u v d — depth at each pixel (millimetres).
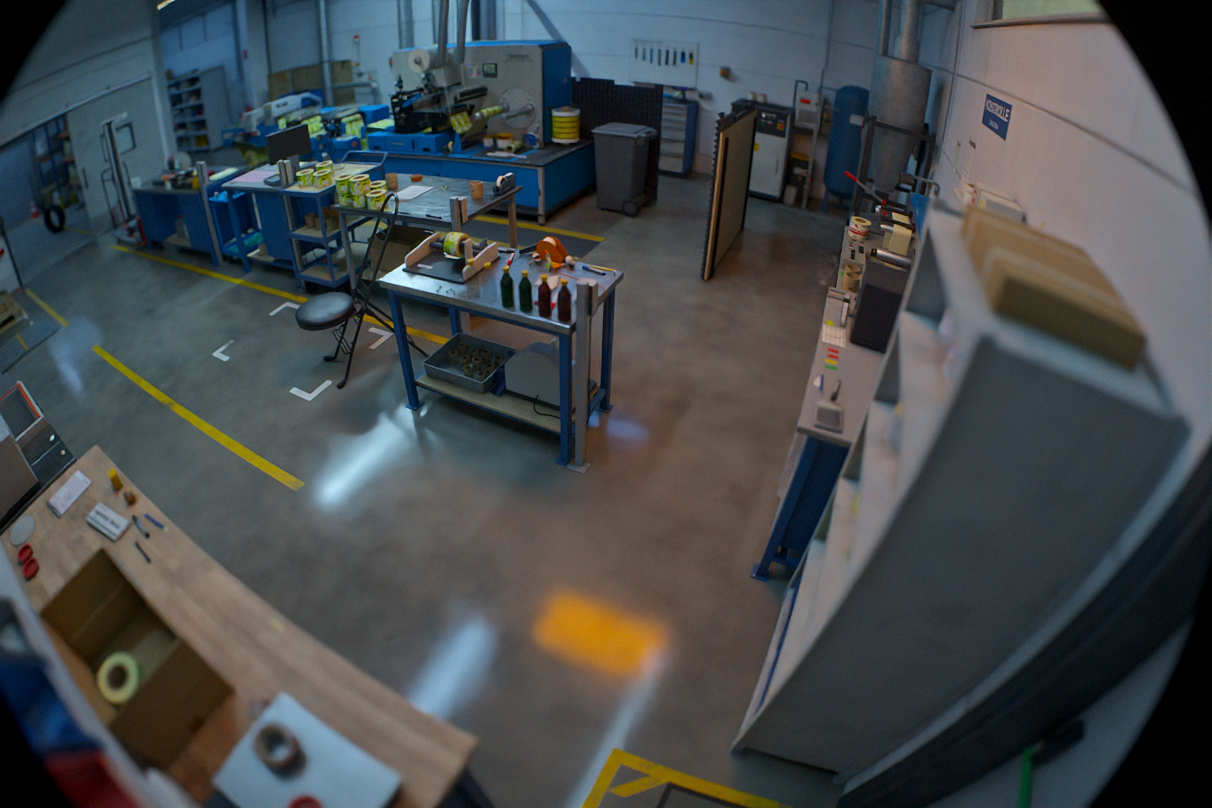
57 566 1263
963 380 736
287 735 926
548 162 5191
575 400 3038
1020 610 914
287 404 3364
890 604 1077
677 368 3693
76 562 1294
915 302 1409
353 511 2718
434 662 2110
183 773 885
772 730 1620
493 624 2268
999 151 1941
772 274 4827
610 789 1712
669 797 1676
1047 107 1325
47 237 7239
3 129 4218
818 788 1649
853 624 1163
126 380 3562
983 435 779
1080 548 770
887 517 964
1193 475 495
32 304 4882
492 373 3182
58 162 9417
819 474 2054
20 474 1468
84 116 5497
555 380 2964
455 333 3546
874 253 2772
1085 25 911
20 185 8480
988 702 960
